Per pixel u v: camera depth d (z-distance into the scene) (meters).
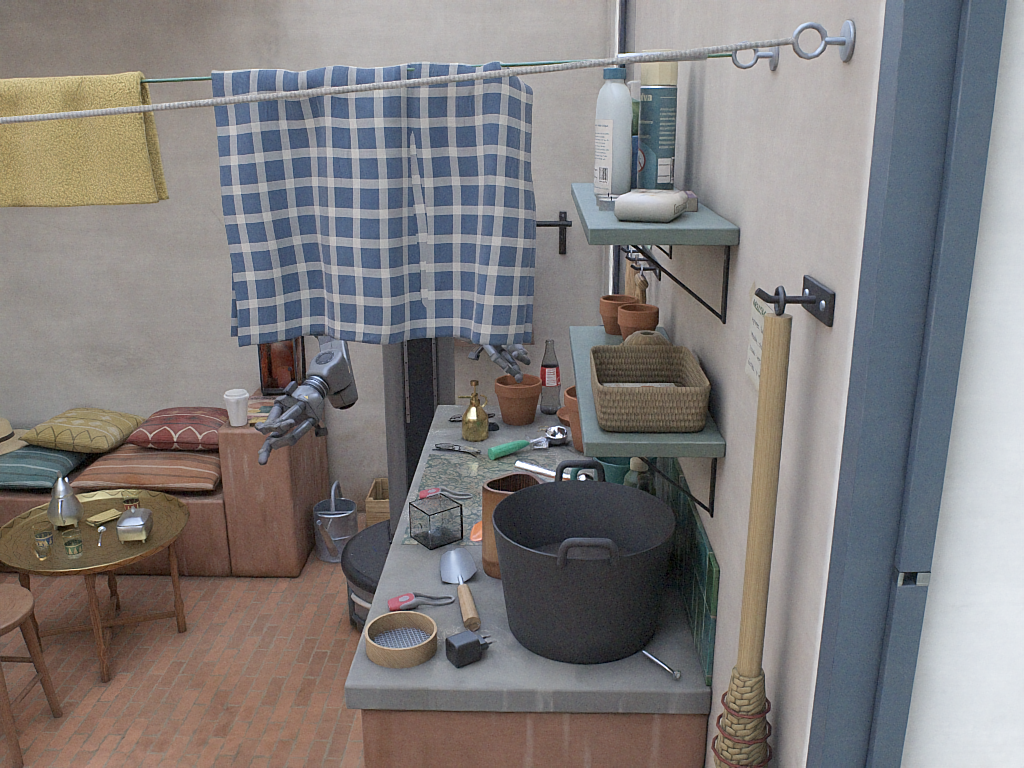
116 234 3.752
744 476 1.188
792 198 0.965
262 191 1.076
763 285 1.091
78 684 2.860
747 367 1.164
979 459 0.805
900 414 0.754
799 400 0.938
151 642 3.089
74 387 3.949
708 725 1.420
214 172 3.668
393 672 1.439
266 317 1.121
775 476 0.911
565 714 1.420
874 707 0.834
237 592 3.410
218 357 3.890
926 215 0.707
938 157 0.694
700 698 1.393
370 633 1.511
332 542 3.520
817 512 0.875
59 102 1.059
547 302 3.780
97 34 3.528
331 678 2.897
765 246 1.081
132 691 2.828
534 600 1.435
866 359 0.745
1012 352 0.777
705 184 1.473
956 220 0.695
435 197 1.091
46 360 3.918
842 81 0.803
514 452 2.342
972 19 0.653
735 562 1.238
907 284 0.723
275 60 3.538
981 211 0.744
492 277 1.075
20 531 2.985
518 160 1.071
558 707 1.405
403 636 1.536
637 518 1.618
